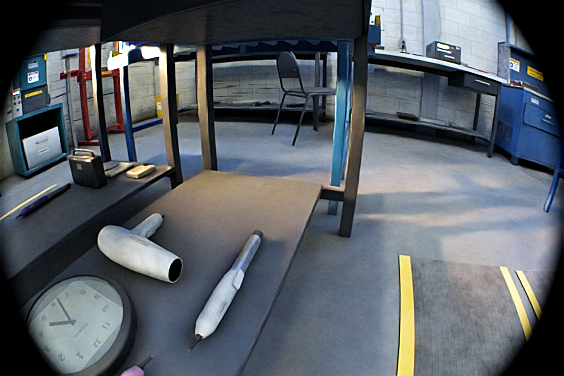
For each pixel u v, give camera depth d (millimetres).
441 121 2433
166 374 272
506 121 2064
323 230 984
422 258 791
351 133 781
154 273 427
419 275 716
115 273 451
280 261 522
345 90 866
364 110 738
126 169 1020
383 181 1431
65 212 664
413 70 2657
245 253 506
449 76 2353
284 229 631
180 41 647
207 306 368
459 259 767
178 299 413
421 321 551
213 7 348
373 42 758
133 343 300
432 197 1239
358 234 954
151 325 350
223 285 411
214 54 1371
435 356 441
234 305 411
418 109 2839
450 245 849
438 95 2668
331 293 687
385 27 2538
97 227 946
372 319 589
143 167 984
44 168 1773
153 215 614
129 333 297
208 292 435
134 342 312
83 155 846
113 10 363
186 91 3731
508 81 2091
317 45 1192
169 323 361
